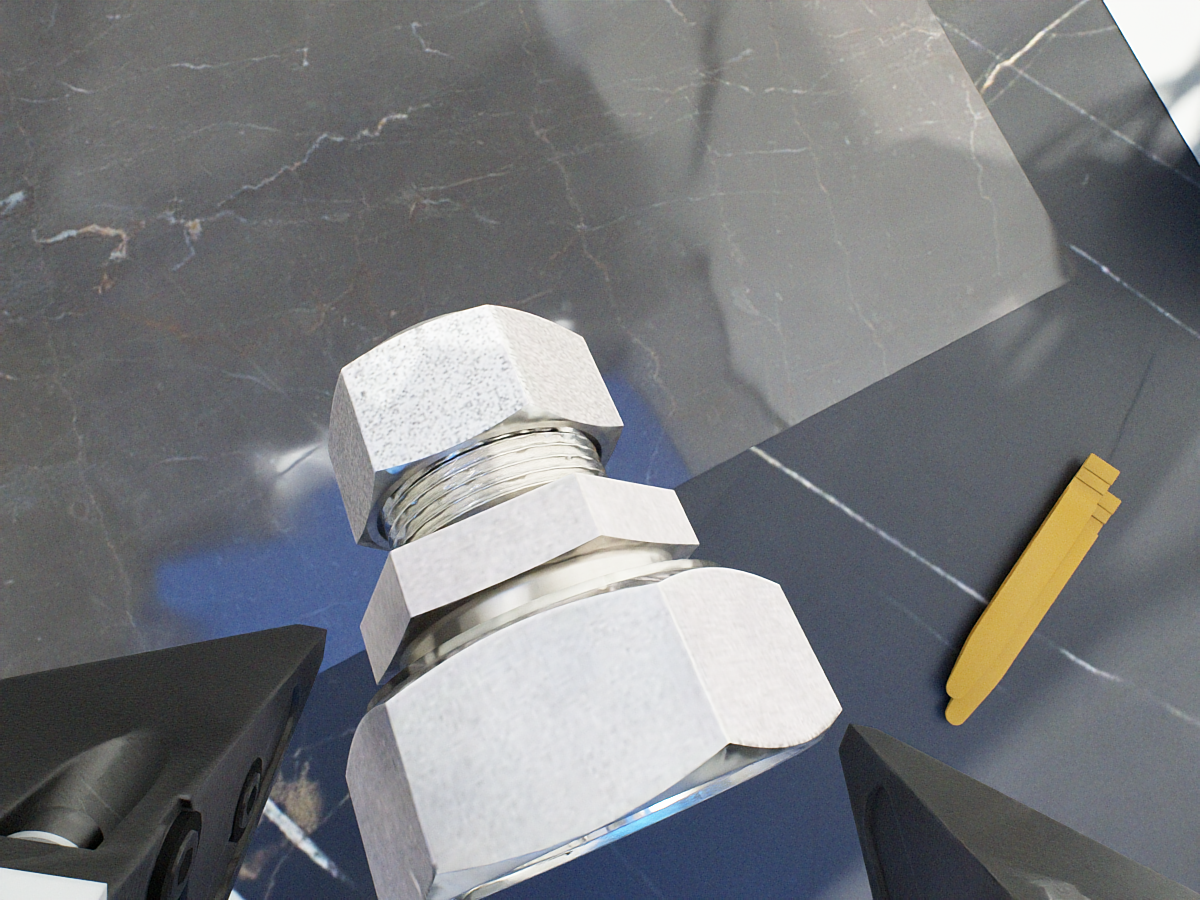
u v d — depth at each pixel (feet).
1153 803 1.340
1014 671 1.353
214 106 1.400
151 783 0.253
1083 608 1.362
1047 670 1.353
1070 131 1.424
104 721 0.274
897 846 0.367
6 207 1.381
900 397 1.384
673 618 0.347
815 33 1.426
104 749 0.260
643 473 1.364
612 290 1.386
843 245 1.398
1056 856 0.324
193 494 1.350
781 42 1.424
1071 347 1.395
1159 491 1.379
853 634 1.353
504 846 0.323
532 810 0.326
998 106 1.425
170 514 1.347
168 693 0.304
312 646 0.380
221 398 1.363
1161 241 1.411
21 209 1.381
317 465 1.357
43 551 1.339
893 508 1.370
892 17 1.430
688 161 1.405
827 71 1.421
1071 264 1.402
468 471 0.427
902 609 1.357
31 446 1.352
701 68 1.418
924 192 1.407
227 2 1.414
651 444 1.368
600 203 1.397
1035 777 1.340
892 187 1.407
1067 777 1.341
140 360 1.365
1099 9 1.441
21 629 1.330
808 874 1.323
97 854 0.209
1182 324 1.401
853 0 1.431
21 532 1.341
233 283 1.377
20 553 1.339
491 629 0.361
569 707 0.339
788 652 0.409
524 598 0.388
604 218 1.396
